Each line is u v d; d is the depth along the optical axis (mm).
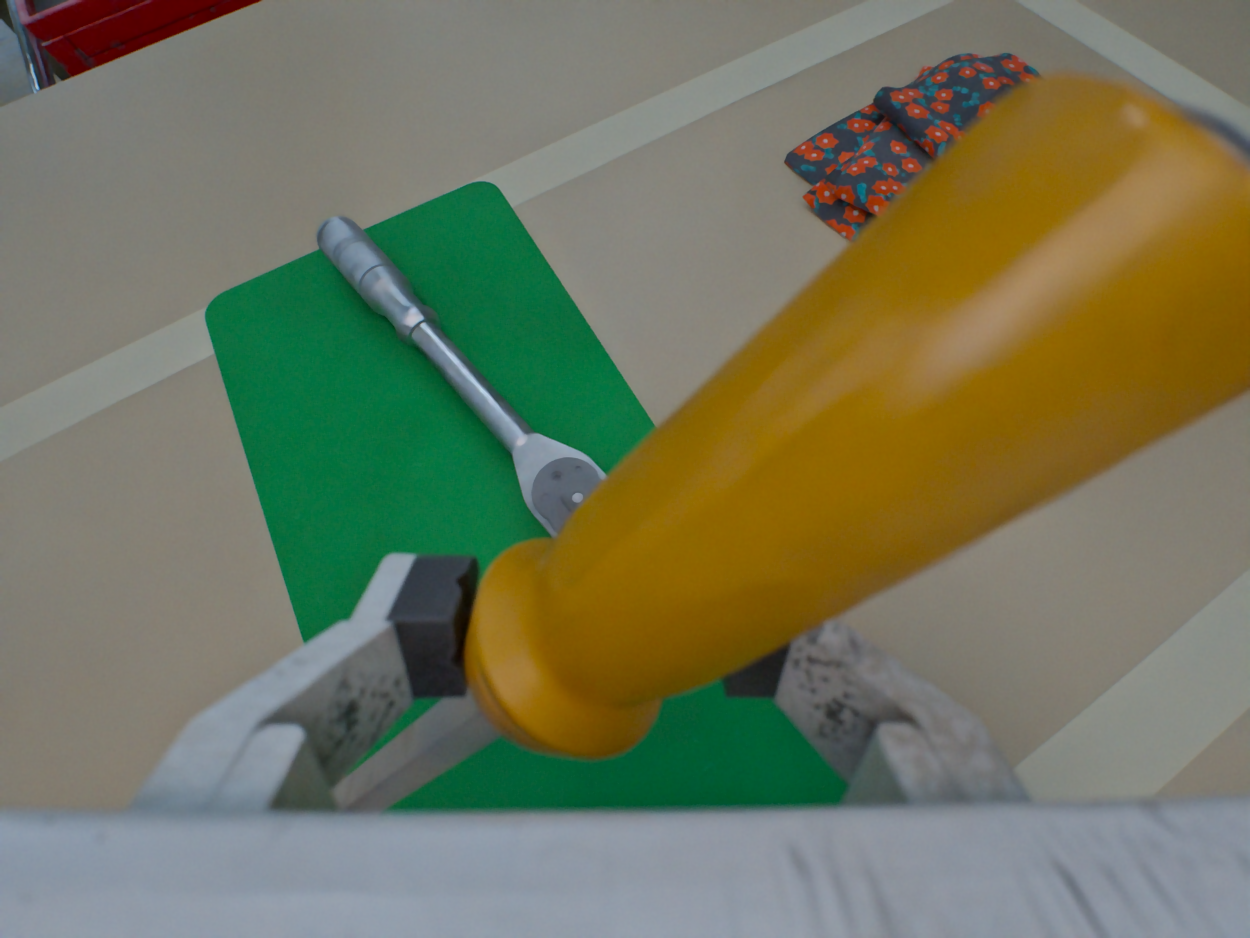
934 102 332
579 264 322
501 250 324
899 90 337
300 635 249
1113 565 244
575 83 384
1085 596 240
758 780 216
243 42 422
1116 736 219
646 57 391
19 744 236
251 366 302
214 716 60
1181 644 230
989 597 242
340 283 321
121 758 233
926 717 63
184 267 336
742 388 53
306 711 65
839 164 334
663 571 55
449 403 287
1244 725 218
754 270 315
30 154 385
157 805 51
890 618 240
